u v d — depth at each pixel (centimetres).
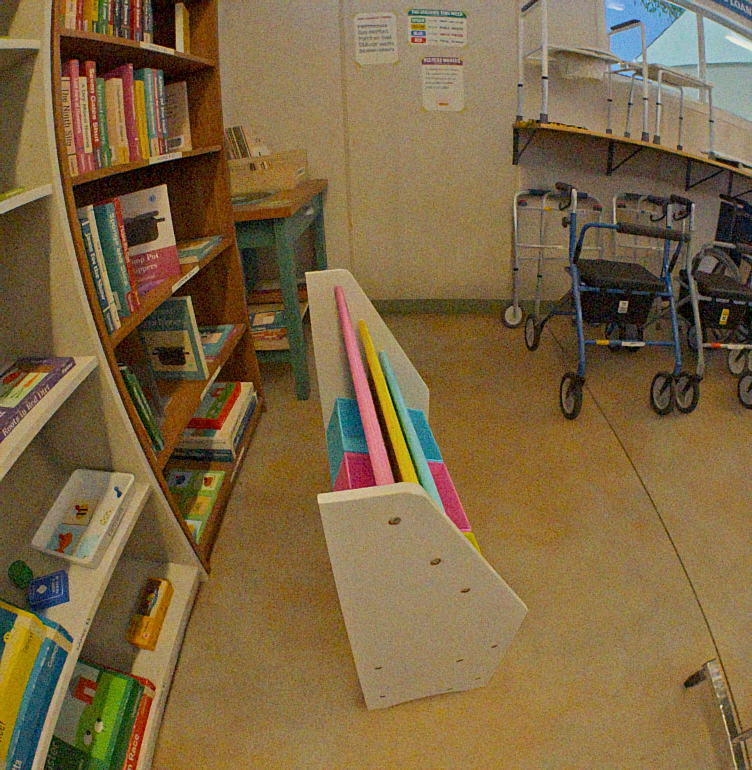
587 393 175.8
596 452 144.2
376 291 242.9
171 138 105.5
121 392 73.3
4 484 63.0
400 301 245.2
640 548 106.8
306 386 175.2
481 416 165.6
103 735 49.7
